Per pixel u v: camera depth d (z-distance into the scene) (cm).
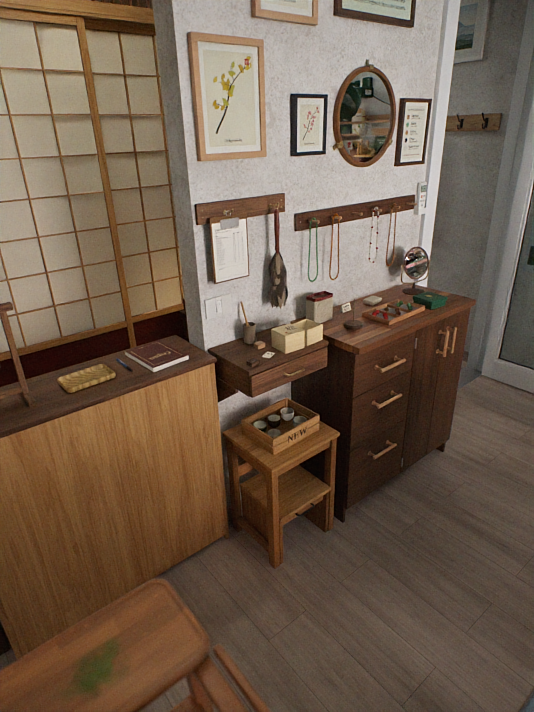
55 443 149.1
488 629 174.3
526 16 269.7
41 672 85.9
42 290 237.4
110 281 258.1
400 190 229.5
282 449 186.8
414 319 207.3
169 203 269.3
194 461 189.0
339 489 217.8
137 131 245.6
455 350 236.2
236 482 208.5
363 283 234.2
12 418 143.1
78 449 154.8
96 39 220.8
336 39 178.0
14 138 209.1
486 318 341.6
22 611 160.9
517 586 190.1
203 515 202.2
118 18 217.8
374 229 226.5
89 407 152.6
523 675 159.4
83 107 223.0
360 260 227.2
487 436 282.6
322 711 151.3
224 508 209.2
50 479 151.9
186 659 87.2
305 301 212.2
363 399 198.0
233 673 83.8
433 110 225.0
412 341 207.9
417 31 203.1
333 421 206.7
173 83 149.0
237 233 172.7
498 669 161.3
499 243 318.8
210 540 210.1
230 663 85.3
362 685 158.0
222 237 169.2
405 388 217.0
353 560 204.0
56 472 152.5
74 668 86.3
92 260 248.3
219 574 199.6
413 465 260.3
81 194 233.4
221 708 80.9
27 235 225.2
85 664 86.8
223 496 206.3
